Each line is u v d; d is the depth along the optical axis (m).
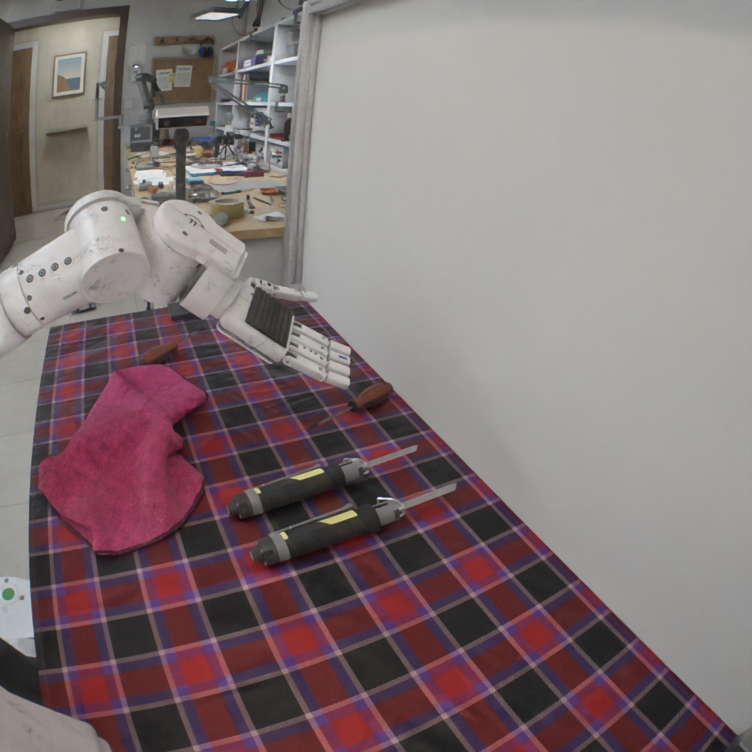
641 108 0.300
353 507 0.511
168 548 0.425
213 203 1.335
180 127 0.694
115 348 0.734
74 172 4.503
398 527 0.492
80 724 0.140
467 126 0.478
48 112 3.962
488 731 0.298
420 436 0.630
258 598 0.395
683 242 0.301
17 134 3.857
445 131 0.511
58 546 0.392
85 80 4.010
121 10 2.928
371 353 0.760
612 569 0.402
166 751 0.249
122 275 0.435
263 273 1.394
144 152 3.021
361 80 0.643
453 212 0.530
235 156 2.755
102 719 0.255
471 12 0.422
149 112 3.024
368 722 0.302
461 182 0.507
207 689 0.306
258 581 0.412
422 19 0.493
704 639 0.305
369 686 0.332
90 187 4.701
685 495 0.328
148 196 1.635
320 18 0.710
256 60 2.391
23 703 0.126
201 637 0.349
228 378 0.698
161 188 1.772
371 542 0.471
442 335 0.591
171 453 0.525
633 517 0.378
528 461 0.492
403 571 0.442
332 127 0.748
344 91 0.692
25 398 1.667
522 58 0.387
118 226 0.419
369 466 0.543
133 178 2.011
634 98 0.302
